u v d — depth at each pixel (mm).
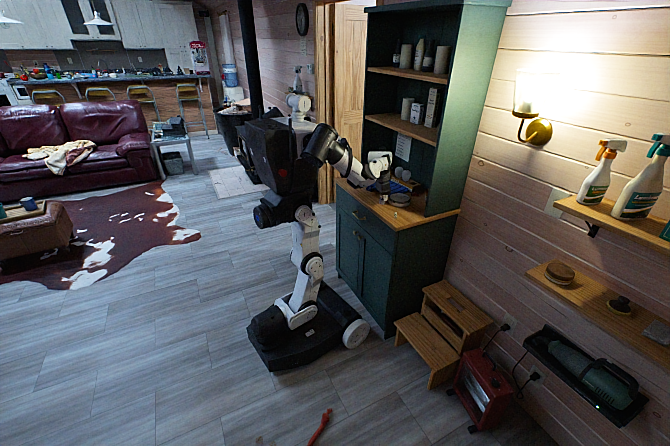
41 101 4911
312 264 1698
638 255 1077
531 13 1205
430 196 1599
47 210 2688
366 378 1830
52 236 2651
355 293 2275
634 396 1118
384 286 1852
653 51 929
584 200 1059
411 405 1698
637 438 1212
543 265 1292
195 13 7510
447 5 1240
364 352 1980
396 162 2173
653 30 919
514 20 1263
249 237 3091
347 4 2764
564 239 1285
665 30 897
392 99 2011
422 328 1881
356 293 2258
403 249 1701
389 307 1905
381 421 1626
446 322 2003
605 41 1023
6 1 5881
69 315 2212
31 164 3547
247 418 1631
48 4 6144
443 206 1686
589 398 1208
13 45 6180
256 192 3977
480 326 1648
